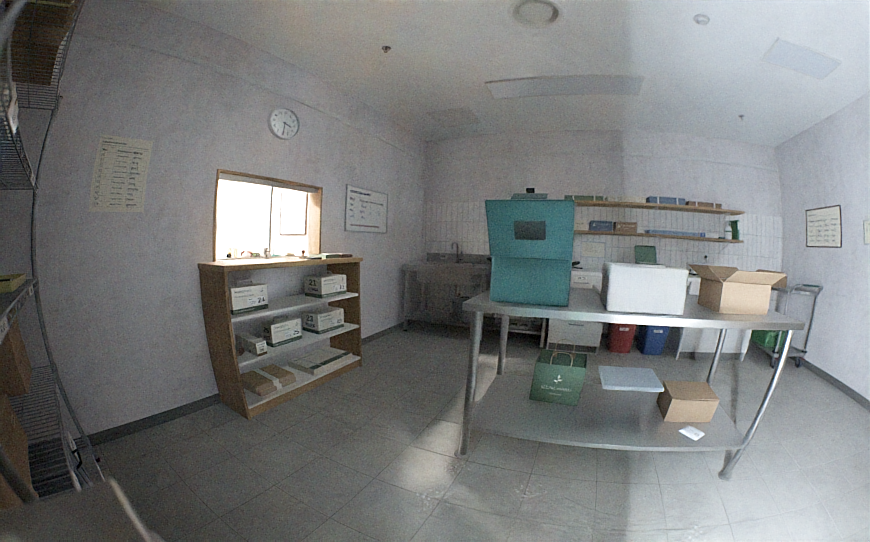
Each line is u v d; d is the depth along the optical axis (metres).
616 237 2.857
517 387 1.559
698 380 1.674
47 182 0.582
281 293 1.967
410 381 2.078
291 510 0.771
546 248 1.017
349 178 2.504
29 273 0.551
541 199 0.936
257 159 1.667
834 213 0.992
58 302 0.689
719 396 1.364
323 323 2.010
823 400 0.737
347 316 2.316
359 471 1.076
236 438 1.171
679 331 2.201
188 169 1.265
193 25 0.944
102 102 0.710
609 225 2.689
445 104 2.575
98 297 0.885
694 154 2.327
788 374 1.286
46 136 0.459
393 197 3.161
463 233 3.606
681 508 0.598
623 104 2.078
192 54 1.039
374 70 1.926
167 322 1.232
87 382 0.773
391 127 2.985
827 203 1.074
